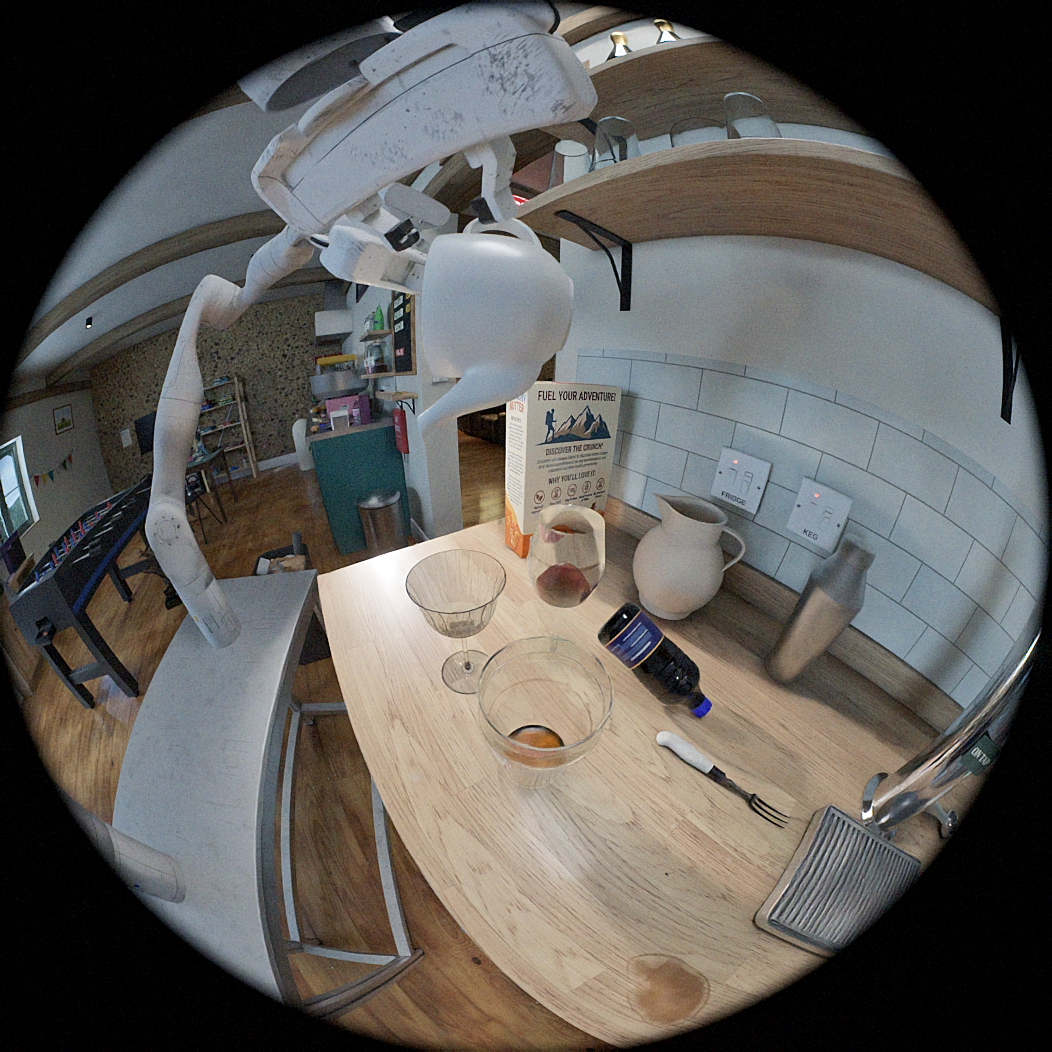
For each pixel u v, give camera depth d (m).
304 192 0.079
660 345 0.471
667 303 0.424
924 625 0.173
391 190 0.152
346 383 1.957
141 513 1.168
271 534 2.312
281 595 0.606
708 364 0.408
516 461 0.494
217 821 0.160
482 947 0.087
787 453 0.348
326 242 0.140
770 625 0.397
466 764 0.248
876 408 0.209
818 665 0.308
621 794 0.218
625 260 0.441
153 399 2.278
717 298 0.350
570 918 0.113
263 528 2.400
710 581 0.362
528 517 0.525
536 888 0.141
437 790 0.221
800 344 0.277
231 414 3.360
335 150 0.054
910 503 0.192
